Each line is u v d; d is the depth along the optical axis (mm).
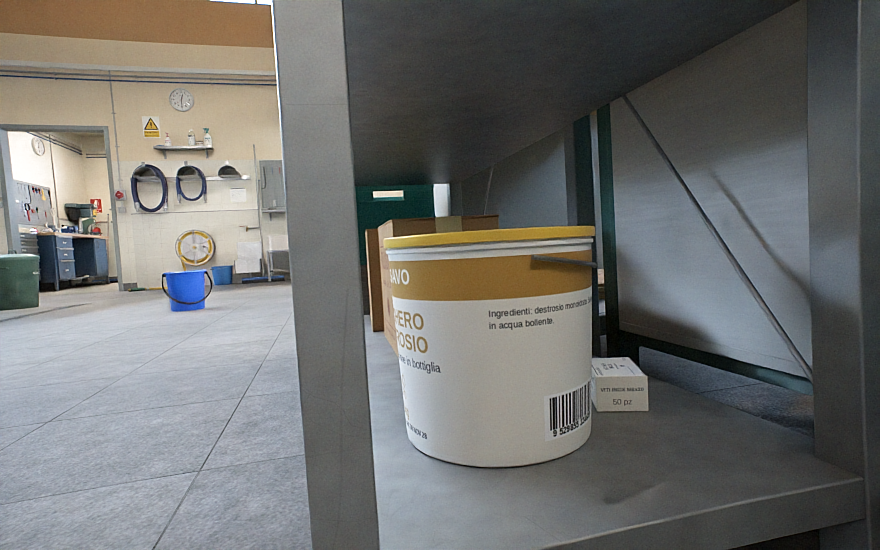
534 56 506
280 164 6693
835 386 378
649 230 694
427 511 349
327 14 257
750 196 526
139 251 6307
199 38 6408
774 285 505
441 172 1263
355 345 266
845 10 355
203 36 6419
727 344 570
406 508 354
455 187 1476
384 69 517
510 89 611
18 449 900
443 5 387
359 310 266
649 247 697
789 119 478
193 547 555
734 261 504
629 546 316
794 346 448
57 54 6025
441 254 403
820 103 374
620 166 751
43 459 844
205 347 1832
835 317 374
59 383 1393
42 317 3374
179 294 3226
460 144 927
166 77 6283
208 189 6491
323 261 260
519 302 396
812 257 388
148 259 6336
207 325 2452
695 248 609
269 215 6694
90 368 1573
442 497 367
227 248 6572
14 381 1457
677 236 639
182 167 6195
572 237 416
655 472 386
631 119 716
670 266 656
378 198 1906
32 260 4309
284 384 1239
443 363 414
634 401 522
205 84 6442
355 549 269
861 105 350
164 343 1976
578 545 307
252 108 6597
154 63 6286
